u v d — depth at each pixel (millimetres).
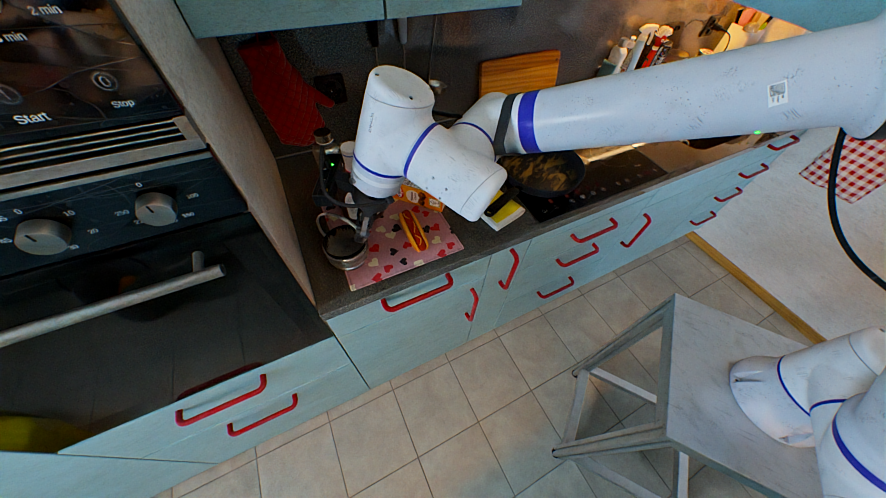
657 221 1475
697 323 863
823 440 533
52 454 655
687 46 1546
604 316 1759
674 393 747
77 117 288
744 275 1930
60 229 339
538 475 1297
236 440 1077
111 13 252
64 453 670
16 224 328
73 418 624
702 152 1179
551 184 1006
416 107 427
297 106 876
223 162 397
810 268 1652
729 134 379
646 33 1280
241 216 448
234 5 478
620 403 1486
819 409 571
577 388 1384
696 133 388
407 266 788
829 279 1600
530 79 1202
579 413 1323
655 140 421
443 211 912
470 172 448
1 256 343
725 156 1172
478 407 1439
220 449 1070
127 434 729
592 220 1081
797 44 316
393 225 868
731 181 1555
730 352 818
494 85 1147
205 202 403
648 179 1061
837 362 578
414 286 838
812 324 1723
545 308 1767
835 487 497
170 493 1194
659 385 799
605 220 1139
